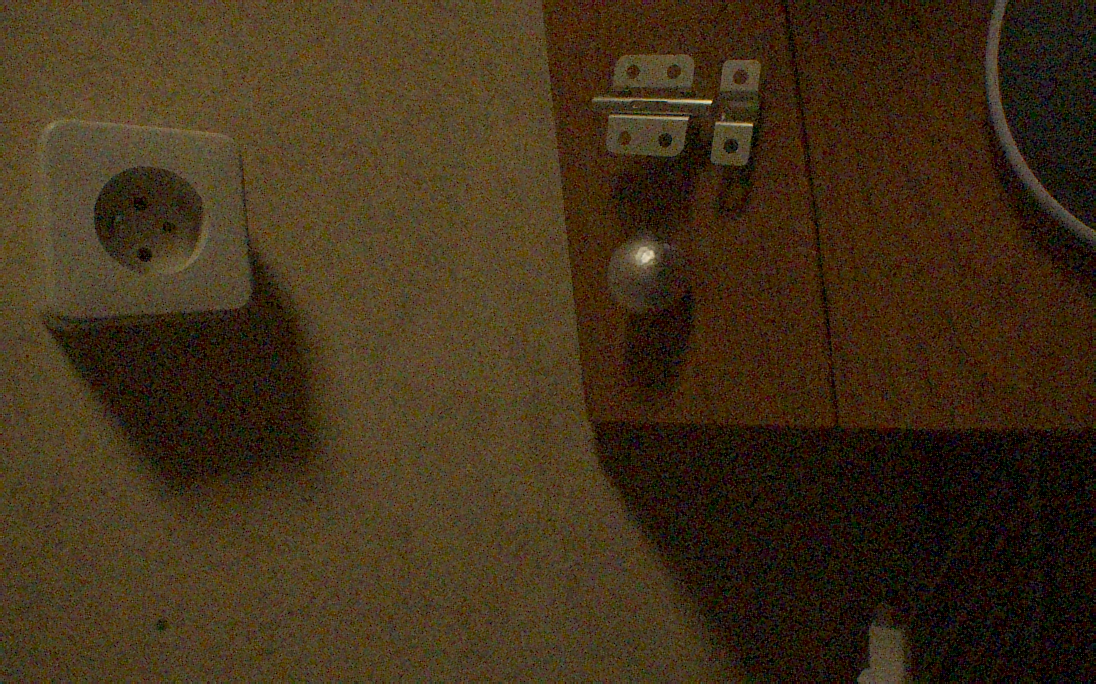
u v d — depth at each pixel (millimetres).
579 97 392
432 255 350
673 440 497
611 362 389
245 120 283
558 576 398
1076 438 883
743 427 333
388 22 341
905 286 273
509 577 371
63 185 200
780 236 311
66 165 201
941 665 983
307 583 287
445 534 342
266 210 288
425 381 341
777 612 598
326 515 296
